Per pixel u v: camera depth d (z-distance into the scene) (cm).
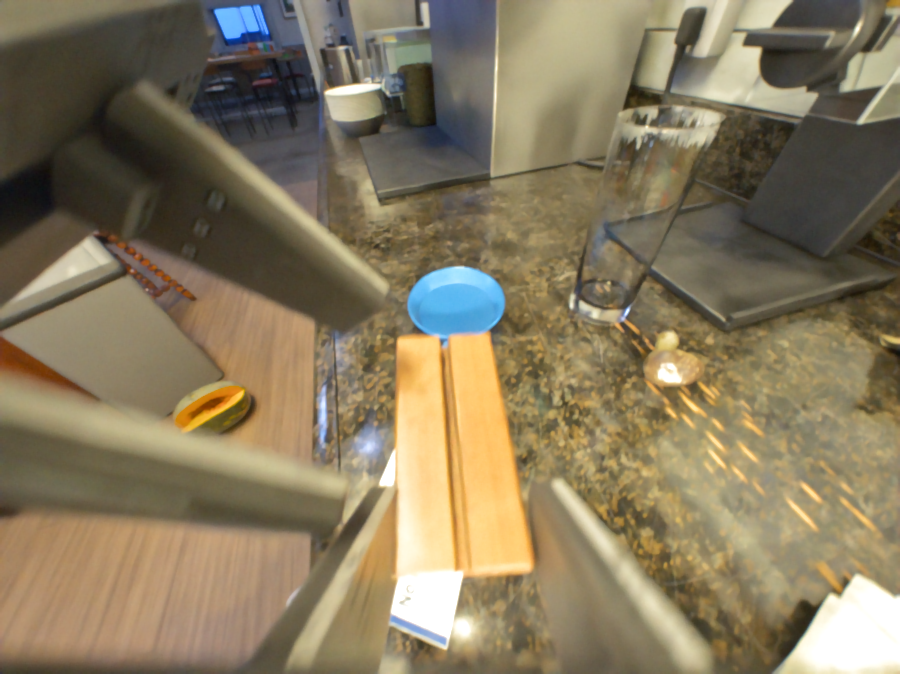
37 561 100.8
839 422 22.3
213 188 5.9
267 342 164.2
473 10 49.1
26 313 91.9
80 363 106.3
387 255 42.7
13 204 5.3
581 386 26.0
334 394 27.3
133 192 5.3
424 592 17.4
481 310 32.8
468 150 66.3
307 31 244.9
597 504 19.9
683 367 23.4
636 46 50.3
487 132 55.1
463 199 53.4
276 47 710.0
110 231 5.9
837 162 30.4
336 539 5.9
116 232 5.9
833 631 14.3
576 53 48.8
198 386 140.9
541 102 52.2
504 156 56.6
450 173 58.6
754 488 19.8
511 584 17.4
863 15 19.2
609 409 24.4
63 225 6.1
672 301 32.2
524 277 36.9
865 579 16.1
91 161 5.0
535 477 21.3
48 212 5.6
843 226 31.0
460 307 33.4
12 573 99.0
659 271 33.9
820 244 33.0
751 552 17.6
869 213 29.7
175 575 95.5
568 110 54.2
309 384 142.8
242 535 101.8
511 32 44.9
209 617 87.9
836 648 13.9
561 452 22.3
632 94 58.9
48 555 101.8
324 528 5.3
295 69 744.2
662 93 53.9
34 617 90.7
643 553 18.0
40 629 88.7
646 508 19.5
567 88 51.8
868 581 16.0
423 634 16.2
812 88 23.3
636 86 59.4
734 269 33.2
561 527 6.1
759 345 27.5
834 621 14.5
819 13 20.7
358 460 23.1
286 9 675.1
